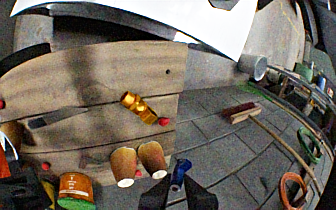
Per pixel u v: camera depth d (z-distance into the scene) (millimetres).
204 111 846
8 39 218
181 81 262
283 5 988
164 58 222
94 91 203
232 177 417
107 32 672
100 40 681
